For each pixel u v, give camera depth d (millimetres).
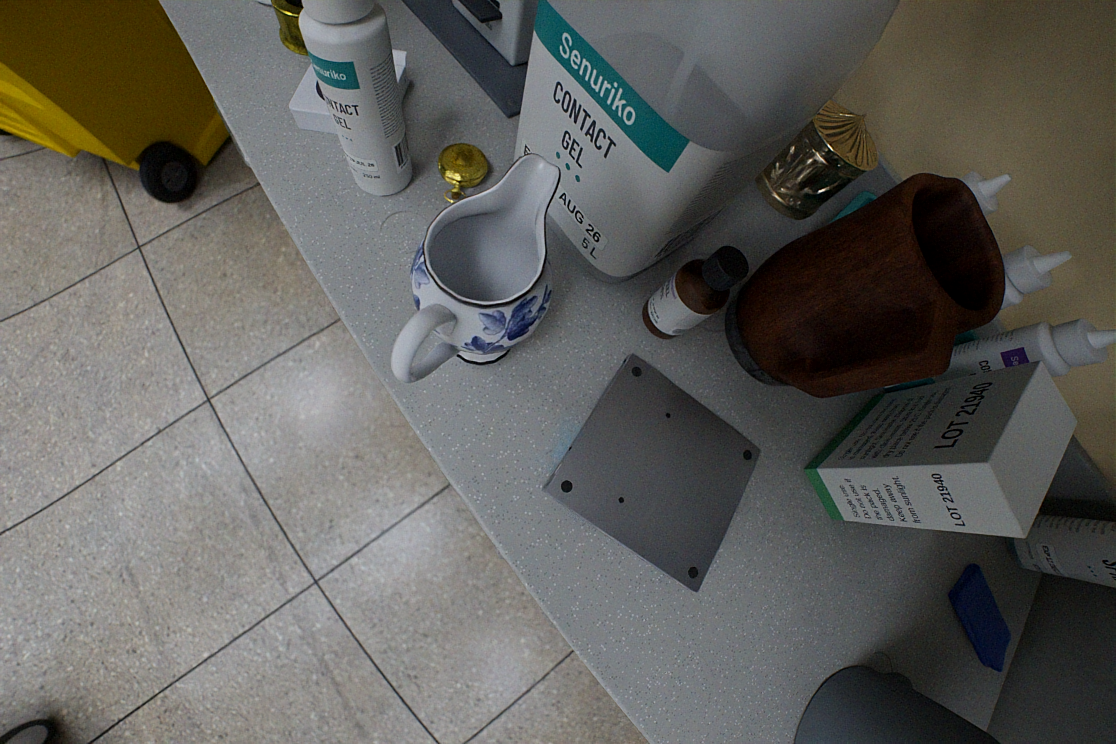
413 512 1058
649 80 164
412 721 915
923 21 284
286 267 1145
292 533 973
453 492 1094
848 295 220
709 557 270
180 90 955
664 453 282
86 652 772
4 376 872
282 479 1000
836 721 249
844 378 218
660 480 277
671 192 206
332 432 1061
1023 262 240
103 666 774
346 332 1139
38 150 1041
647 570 276
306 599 939
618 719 1023
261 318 1091
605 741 999
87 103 753
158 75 876
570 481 263
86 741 732
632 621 264
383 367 272
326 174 299
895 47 311
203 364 1021
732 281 237
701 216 266
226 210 1144
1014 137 279
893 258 189
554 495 258
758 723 262
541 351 301
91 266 999
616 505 265
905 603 318
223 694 826
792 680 276
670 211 223
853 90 364
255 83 306
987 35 260
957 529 214
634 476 273
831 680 279
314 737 850
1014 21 248
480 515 261
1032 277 238
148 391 965
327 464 1038
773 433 329
